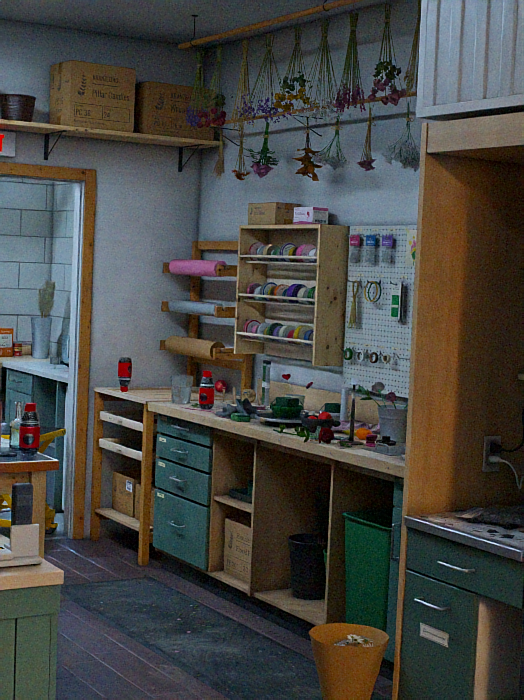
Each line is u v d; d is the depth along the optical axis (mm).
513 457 3983
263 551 5804
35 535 2875
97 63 6805
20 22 6854
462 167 3779
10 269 9336
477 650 3528
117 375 7334
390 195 5939
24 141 6920
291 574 5749
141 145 7304
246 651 5256
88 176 7125
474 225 3822
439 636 3637
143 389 7202
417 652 3724
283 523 5852
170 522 6409
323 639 3933
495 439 3928
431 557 3672
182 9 6359
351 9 6180
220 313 6841
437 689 3644
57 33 6974
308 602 5655
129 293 7336
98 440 7202
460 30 3560
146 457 6656
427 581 3687
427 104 3685
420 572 3716
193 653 5196
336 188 6318
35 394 8300
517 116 3372
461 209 3789
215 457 6116
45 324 9086
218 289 7331
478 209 3826
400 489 4828
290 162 6681
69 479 7253
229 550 6109
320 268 6108
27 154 6935
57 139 6849
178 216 7470
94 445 7206
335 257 6150
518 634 3610
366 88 6104
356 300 6108
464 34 3553
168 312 7483
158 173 7377
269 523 5810
